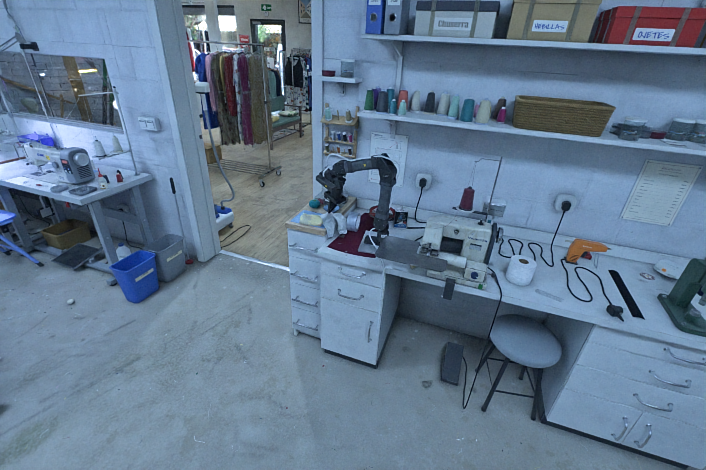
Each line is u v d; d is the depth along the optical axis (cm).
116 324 226.3
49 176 252.0
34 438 160.2
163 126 245.6
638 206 165.3
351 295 178.8
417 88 176.8
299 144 655.8
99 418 170.2
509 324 177.9
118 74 239.1
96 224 240.7
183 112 241.0
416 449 164.3
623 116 152.5
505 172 179.9
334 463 157.1
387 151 196.4
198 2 918.0
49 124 287.0
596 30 140.1
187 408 177.1
